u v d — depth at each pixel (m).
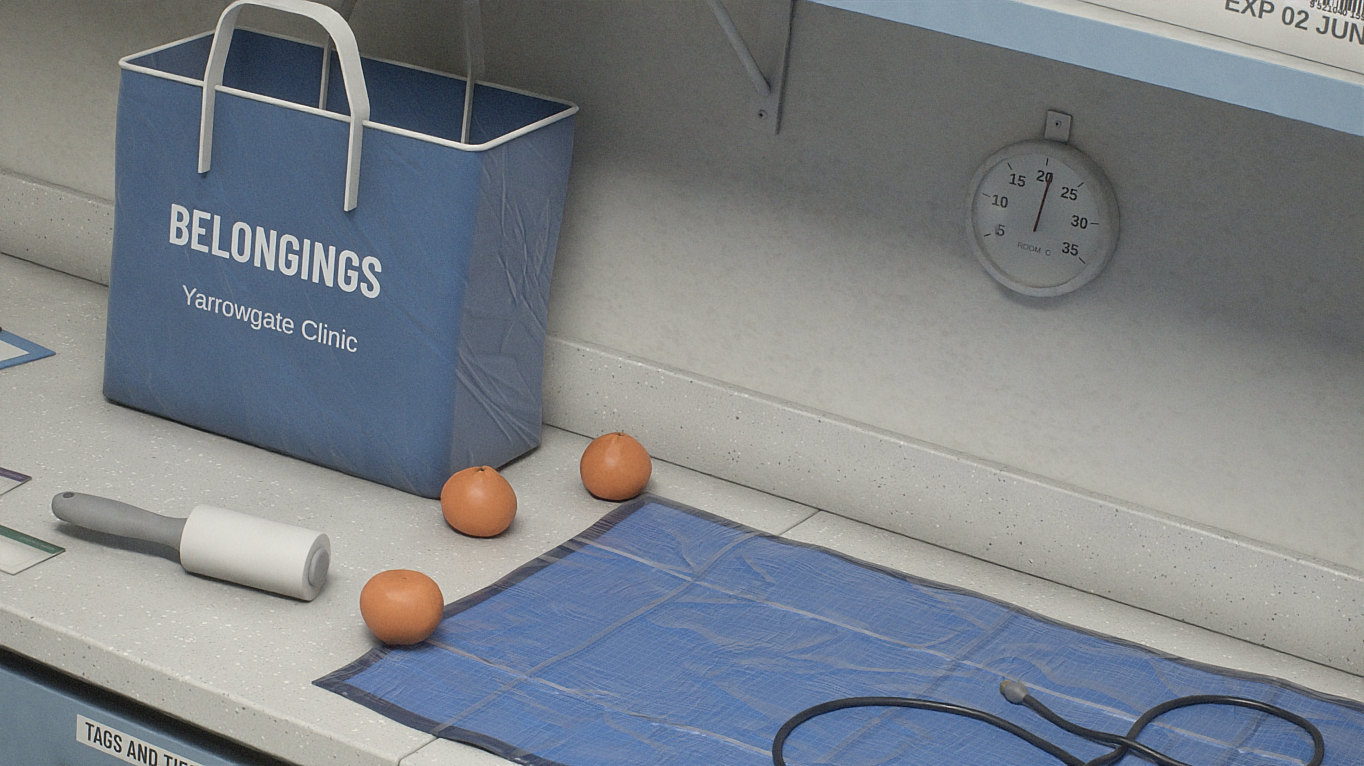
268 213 2.543
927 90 2.498
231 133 2.539
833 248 2.577
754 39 2.564
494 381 2.579
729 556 2.504
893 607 2.447
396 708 2.193
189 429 2.643
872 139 2.534
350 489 2.559
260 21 2.809
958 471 2.549
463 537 2.493
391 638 2.269
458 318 2.496
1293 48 2.054
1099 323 2.475
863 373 2.593
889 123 2.523
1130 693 2.346
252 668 2.232
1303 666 2.426
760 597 2.442
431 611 2.263
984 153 2.487
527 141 2.515
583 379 2.708
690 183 2.629
